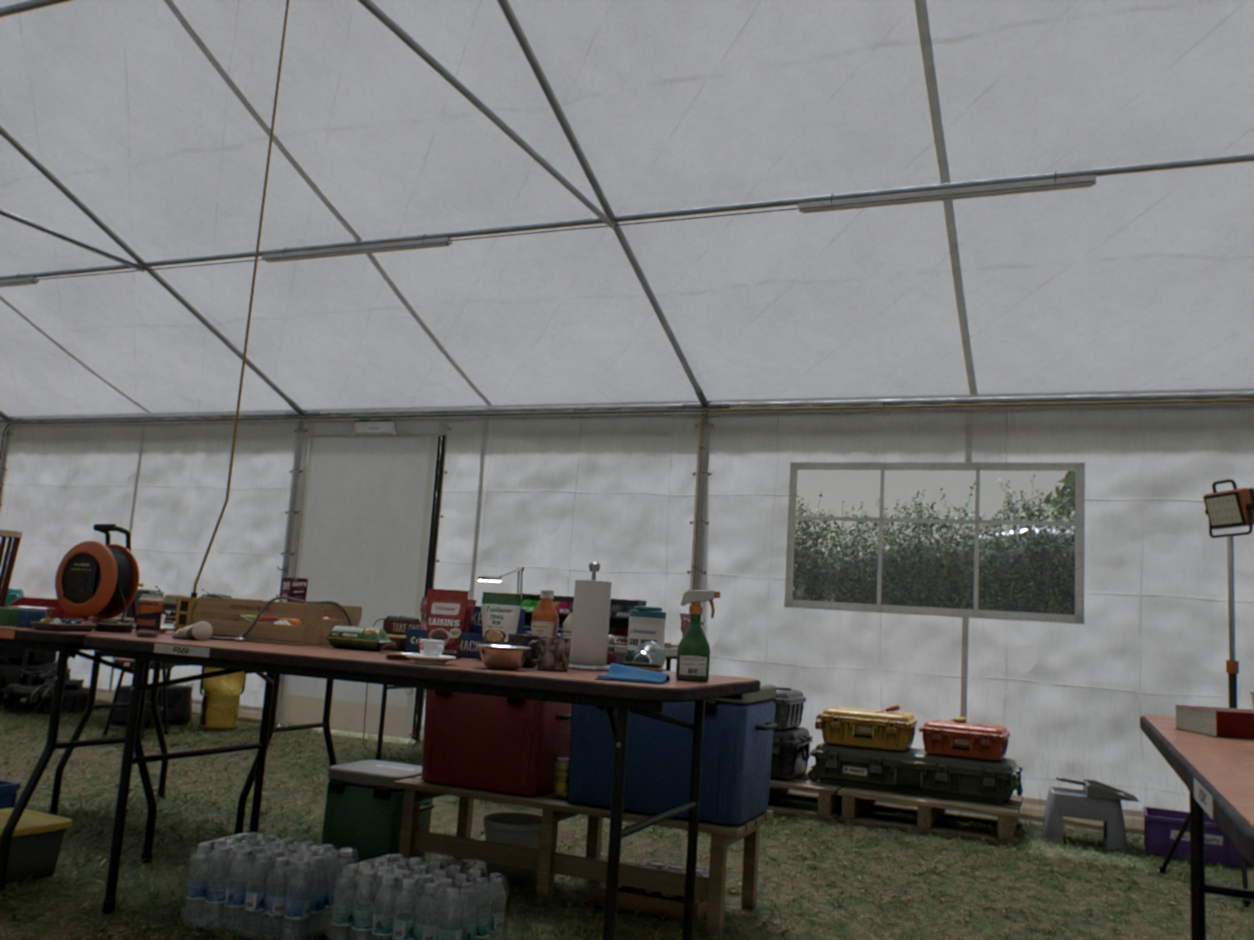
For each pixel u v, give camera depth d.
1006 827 4.673
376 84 4.629
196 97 4.924
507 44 4.311
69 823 3.240
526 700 3.396
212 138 5.152
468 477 6.875
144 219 5.896
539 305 5.822
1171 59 3.751
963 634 5.546
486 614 2.973
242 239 5.872
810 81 4.141
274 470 7.508
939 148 4.310
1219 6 3.546
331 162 5.130
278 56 4.599
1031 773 5.318
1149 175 4.224
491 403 6.910
